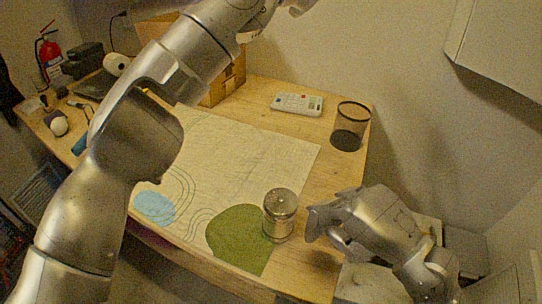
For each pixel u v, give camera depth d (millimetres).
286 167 494
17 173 905
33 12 718
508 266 533
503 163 608
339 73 711
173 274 1084
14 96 772
